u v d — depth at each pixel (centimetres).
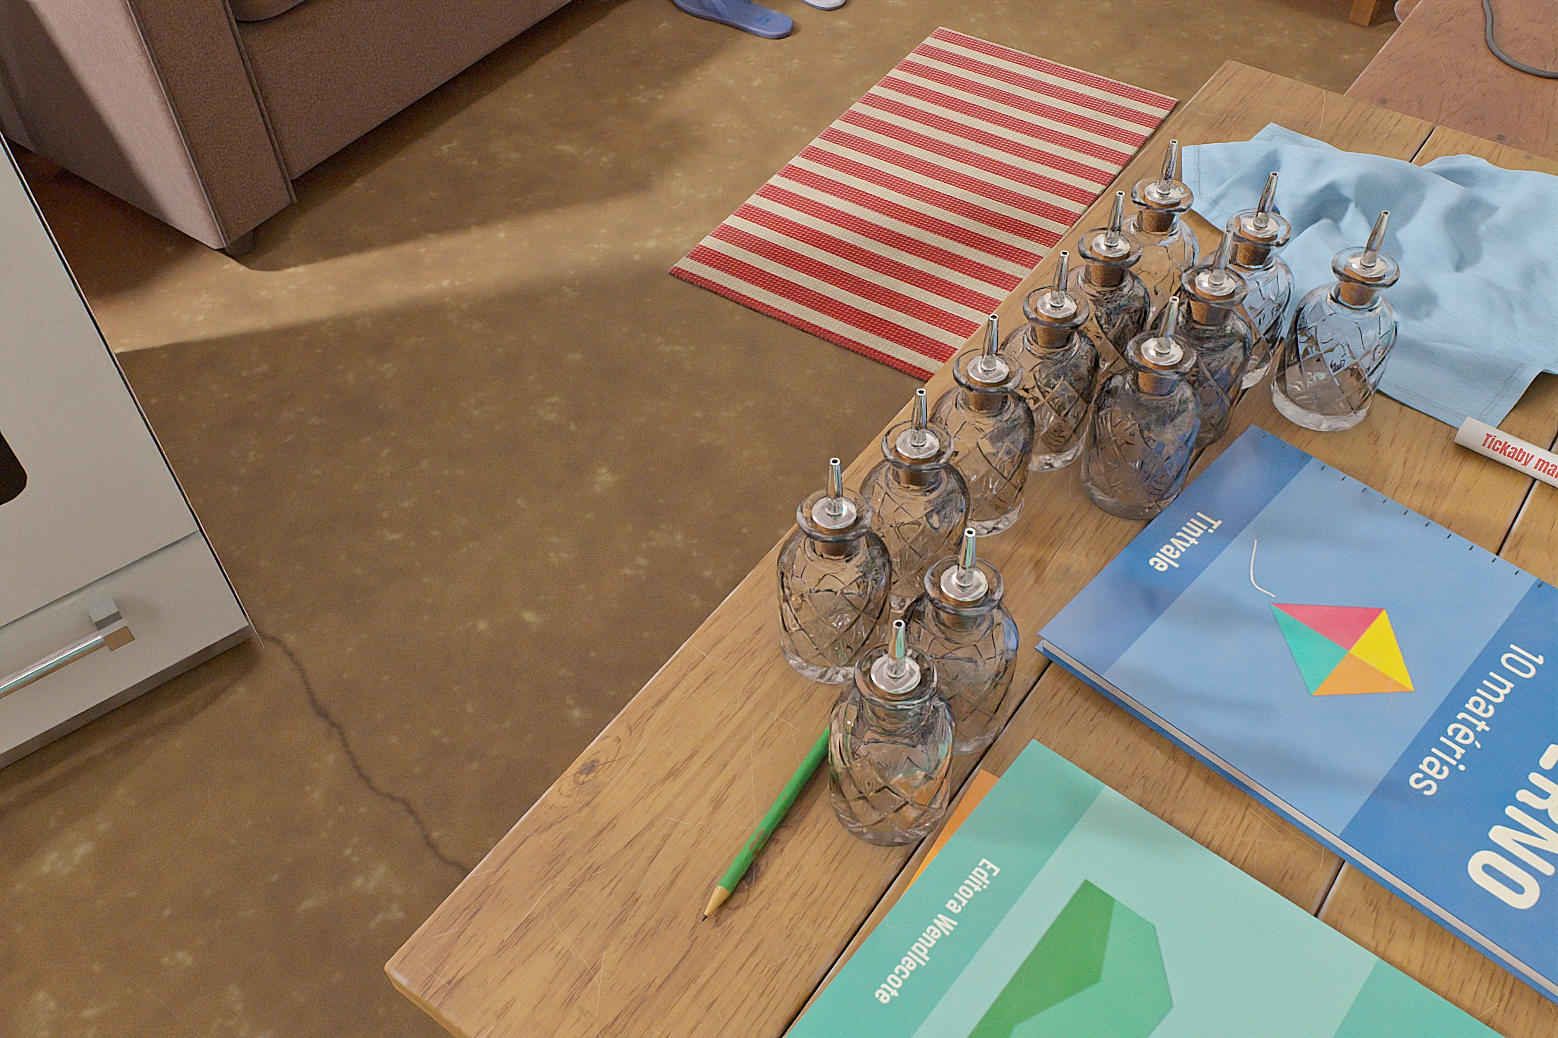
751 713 69.0
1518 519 75.9
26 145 222.3
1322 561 72.6
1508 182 93.3
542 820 65.4
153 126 190.8
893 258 205.2
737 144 226.5
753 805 65.6
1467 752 64.9
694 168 222.5
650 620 163.4
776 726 68.5
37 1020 133.9
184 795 149.7
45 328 121.3
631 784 66.6
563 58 245.4
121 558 140.8
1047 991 56.2
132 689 155.5
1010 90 233.5
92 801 149.6
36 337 121.3
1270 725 66.2
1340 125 100.5
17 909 141.6
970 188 215.9
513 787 149.2
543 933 61.7
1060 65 238.1
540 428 184.9
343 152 228.3
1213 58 239.2
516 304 201.7
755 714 69.0
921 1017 55.6
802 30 249.2
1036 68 237.8
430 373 192.6
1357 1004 55.5
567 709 155.5
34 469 128.9
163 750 153.5
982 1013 55.7
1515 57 123.9
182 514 142.1
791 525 172.4
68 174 226.5
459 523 174.2
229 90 191.8
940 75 237.2
